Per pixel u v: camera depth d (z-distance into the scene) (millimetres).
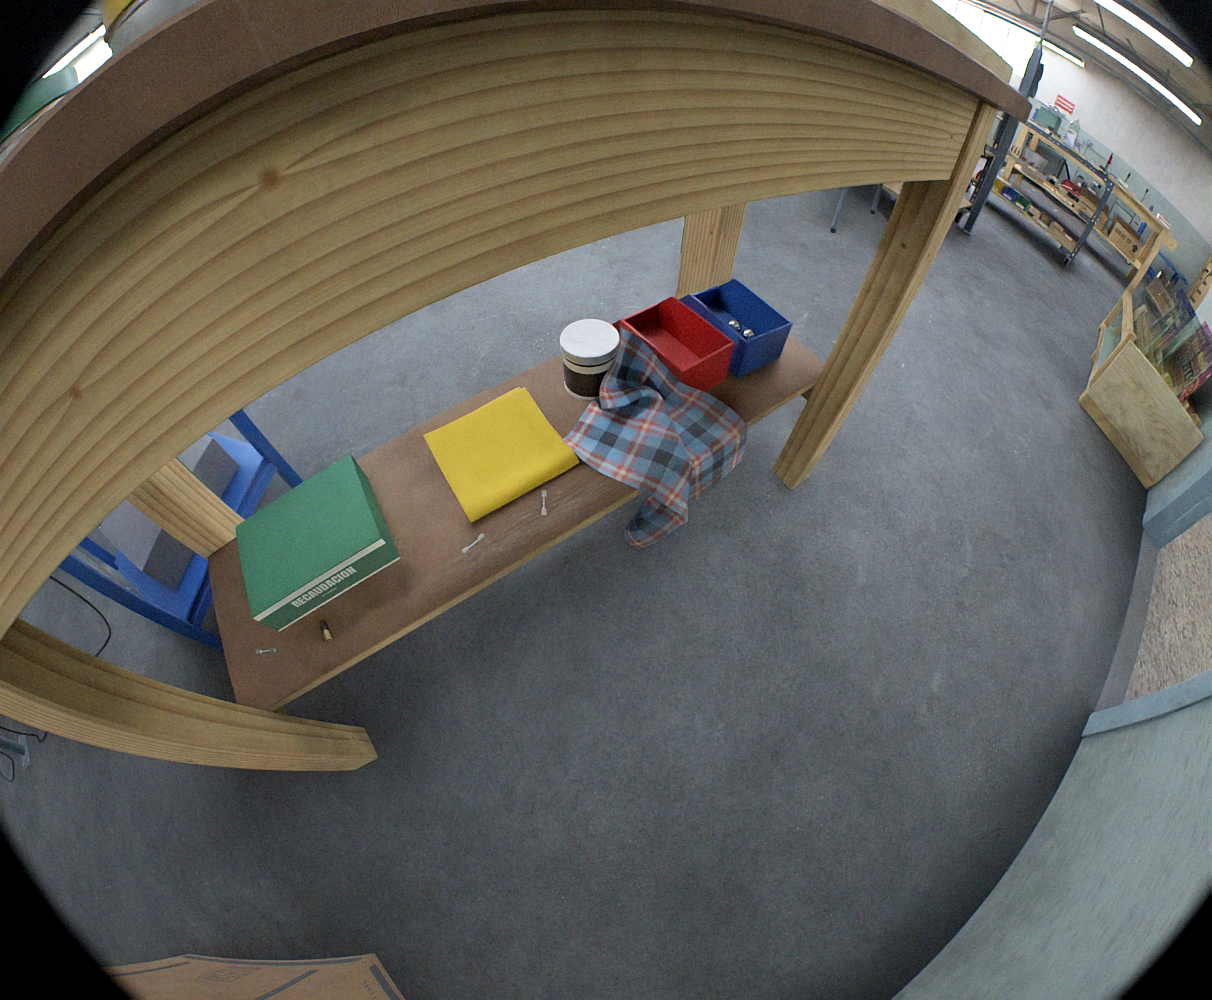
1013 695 658
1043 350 1295
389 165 115
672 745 650
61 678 119
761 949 448
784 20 103
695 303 682
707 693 695
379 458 592
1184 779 197
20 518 66
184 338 103
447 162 127
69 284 55
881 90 198
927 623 753
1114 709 525
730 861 544
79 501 94
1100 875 230
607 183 173
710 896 511
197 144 65
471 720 655
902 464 951
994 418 1057
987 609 763
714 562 818
